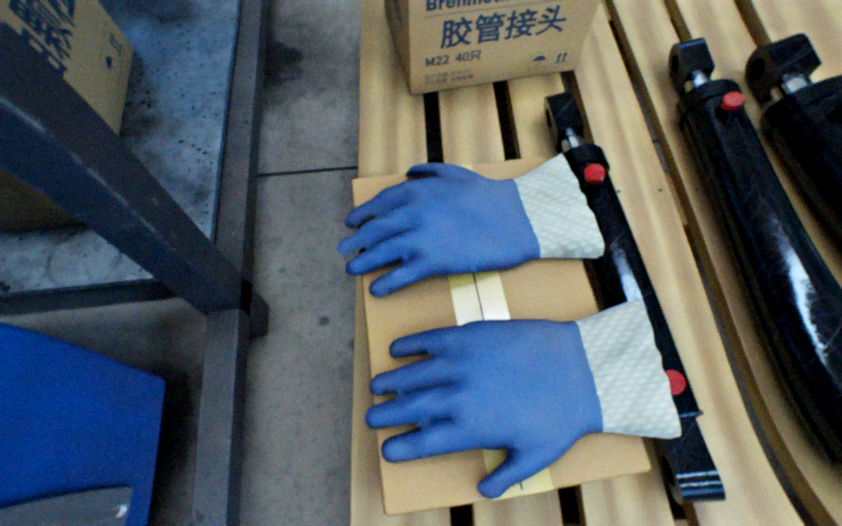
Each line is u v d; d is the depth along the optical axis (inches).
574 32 25.68
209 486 18.76
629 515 17.52
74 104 11.74
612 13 31.92
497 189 15.88
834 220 22.12
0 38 10.32
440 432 12.08
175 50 29.84
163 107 27.53
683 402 17.05
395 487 12.42
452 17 23.21
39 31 22.07
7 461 12.75
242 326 22.47
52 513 13.39
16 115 10.28
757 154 21.76
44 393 13.70
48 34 22.51
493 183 16.04
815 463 18.47
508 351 12.98
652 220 23.53
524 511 17.63
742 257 20.76
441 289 15.03
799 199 24.09
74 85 23.20
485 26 24.12
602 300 20.19
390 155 25.52
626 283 19.36
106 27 27.14
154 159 25.72
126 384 17.53
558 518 17.51
